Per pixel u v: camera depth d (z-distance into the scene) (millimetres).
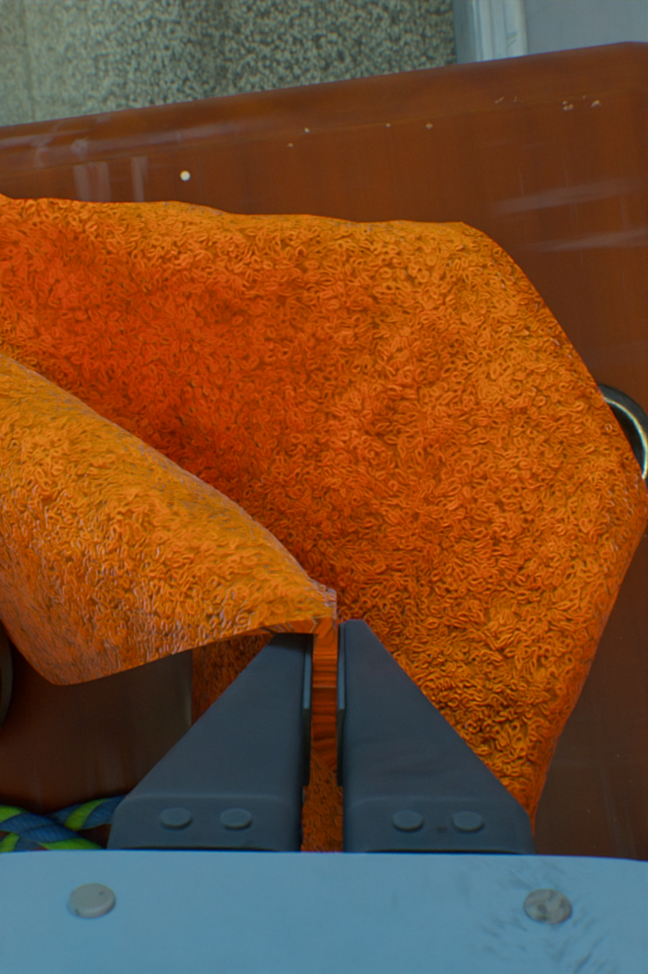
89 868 212
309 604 282
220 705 264
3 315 385
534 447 372
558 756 401
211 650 351
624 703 400
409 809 234
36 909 205
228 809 233
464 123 389
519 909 206
